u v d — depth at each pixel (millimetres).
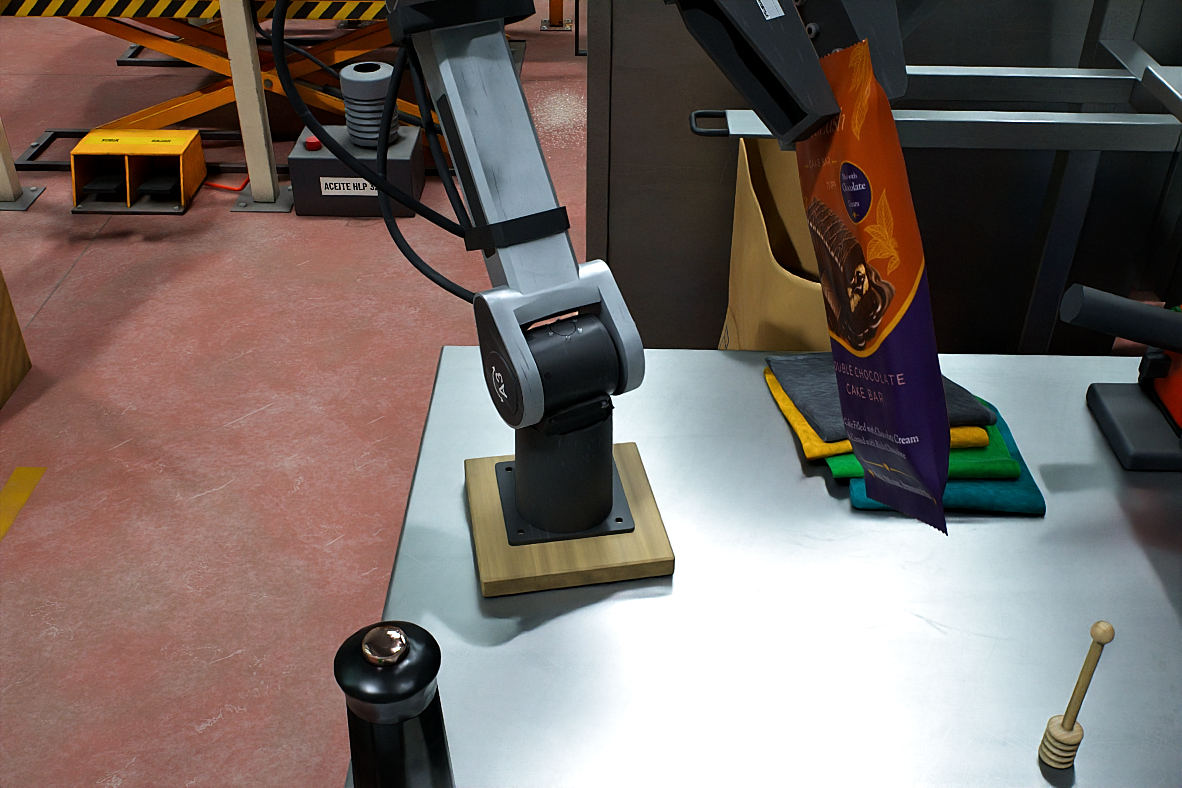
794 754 695
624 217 1599
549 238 762
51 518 2130
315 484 2216
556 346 750
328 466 2260
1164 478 909
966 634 774
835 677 744
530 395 737
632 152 1543
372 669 467
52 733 1740
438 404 981
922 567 826
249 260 2922
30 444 2308
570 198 3222
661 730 709
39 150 3430
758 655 758
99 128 3437
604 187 1564
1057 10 1426
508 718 715
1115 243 1609
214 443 2316
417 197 3149
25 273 2860
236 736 1739
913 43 1453
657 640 768
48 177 3306
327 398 2443
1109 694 734
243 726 1754
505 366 743
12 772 1683
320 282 2836
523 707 722
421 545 840
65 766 1692
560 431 770
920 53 1460
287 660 1860
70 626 1915
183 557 2050
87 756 1707
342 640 1896
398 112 3073
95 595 1973
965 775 684
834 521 865
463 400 986
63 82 3909
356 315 2713
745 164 1309
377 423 2374
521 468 807
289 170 3044
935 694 733
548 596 800
